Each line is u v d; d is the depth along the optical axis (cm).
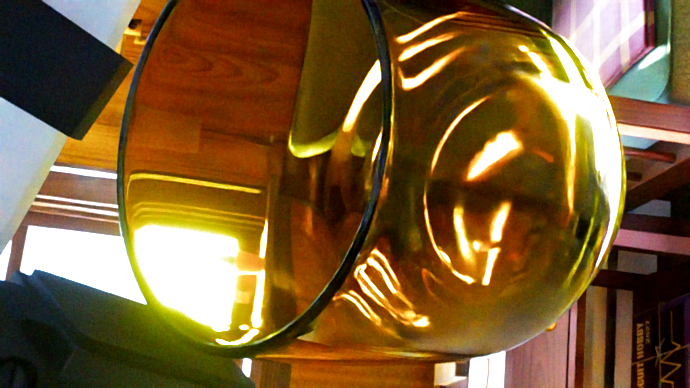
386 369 224.8
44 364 16.8
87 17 13.1
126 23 13.7
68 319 16.8
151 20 235.5
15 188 13.4
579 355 233.5
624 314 230.3
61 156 224.2
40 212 225.4
